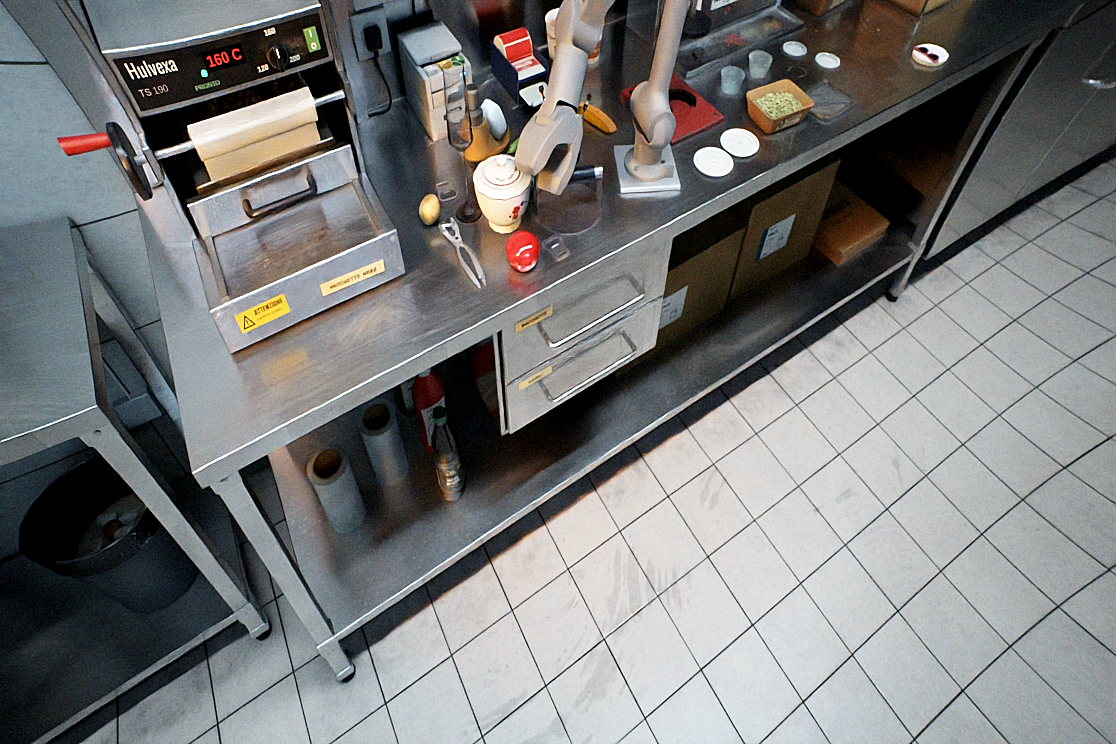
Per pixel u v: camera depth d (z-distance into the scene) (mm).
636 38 1733
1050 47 1872
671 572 1848
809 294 2172
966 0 1841
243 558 1861
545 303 1219
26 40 1175
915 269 2574
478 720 1625
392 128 1483
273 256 1086
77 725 1637
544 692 1663
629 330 1474
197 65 964
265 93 1123
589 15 1104
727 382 2242
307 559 1623
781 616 1782
